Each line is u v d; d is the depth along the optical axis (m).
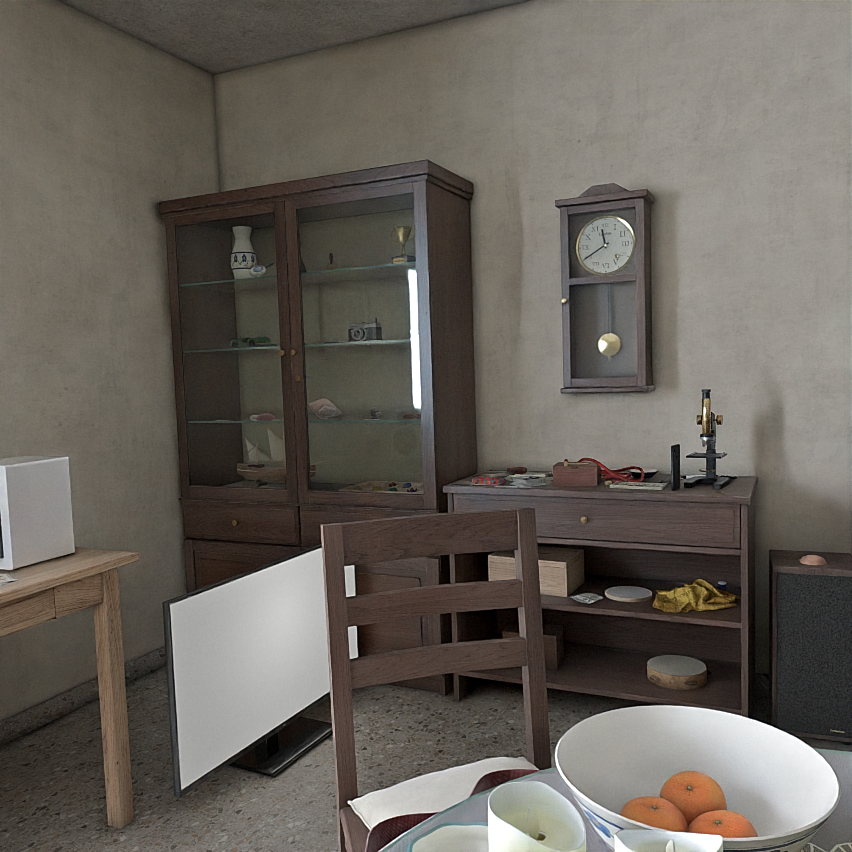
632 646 3.062
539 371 3.150
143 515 3.301
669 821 0.730
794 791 0.758
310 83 3.479
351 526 1.440
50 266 2.888
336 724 1.413
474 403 3.251
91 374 3.057
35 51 2.830
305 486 3.149
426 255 2.844
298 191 3.031
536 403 3.166
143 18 3.081
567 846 0.618
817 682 2.503
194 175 3.574
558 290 3.090
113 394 3.155
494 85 3.129
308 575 2.744
